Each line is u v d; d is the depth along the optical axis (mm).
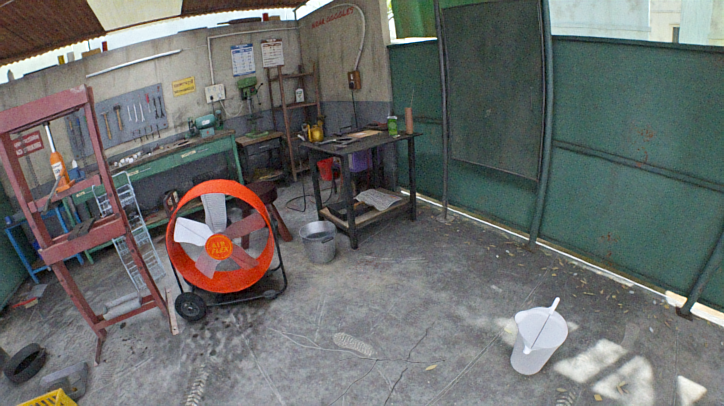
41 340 1118
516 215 1984
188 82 2824
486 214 2202
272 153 3828
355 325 1467
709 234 807
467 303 1510
